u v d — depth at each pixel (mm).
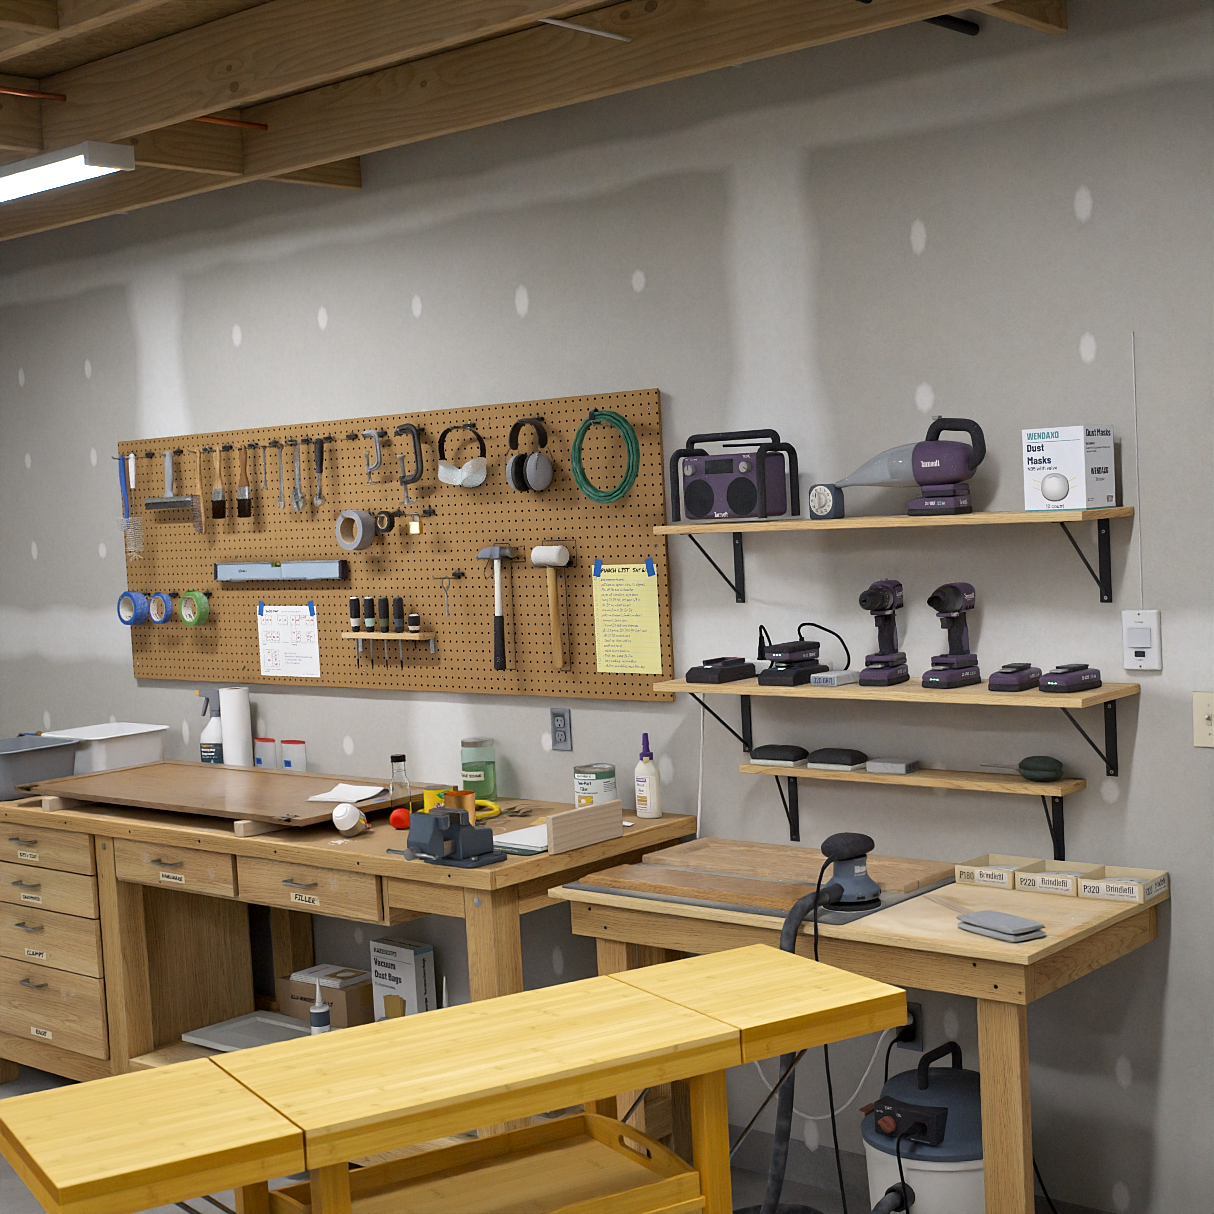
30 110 4458
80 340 6236
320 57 3809
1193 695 3759
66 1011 5322
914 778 4078
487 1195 2866
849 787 4338
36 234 6355
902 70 4085
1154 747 3830
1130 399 3800
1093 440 3717
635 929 4042
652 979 3132
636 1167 2951
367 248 5268
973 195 3996
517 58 4269
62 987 5325
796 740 4427
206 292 5767
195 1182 2390
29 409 6474
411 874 4252
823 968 3144
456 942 5267
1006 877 3906
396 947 5234
